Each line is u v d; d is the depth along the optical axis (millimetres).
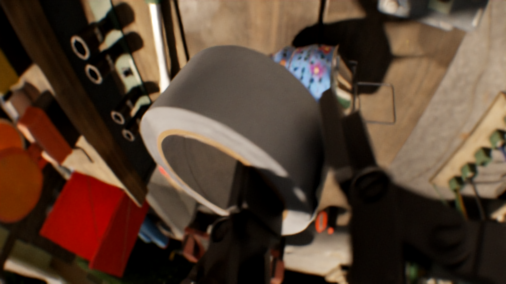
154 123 104
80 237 1005
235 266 70
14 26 297
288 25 325
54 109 502
